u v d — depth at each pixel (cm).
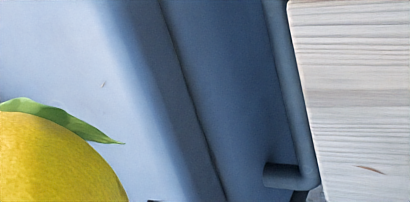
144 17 29.8
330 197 33.1
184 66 35.4
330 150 30.8
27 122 16.7
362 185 31.5
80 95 32.3
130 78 30.1
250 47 42.3
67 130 17.3
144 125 31.8
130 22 28.8
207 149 36.9
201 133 36.0
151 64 30.6
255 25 43.0
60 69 31.5
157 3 31.0
